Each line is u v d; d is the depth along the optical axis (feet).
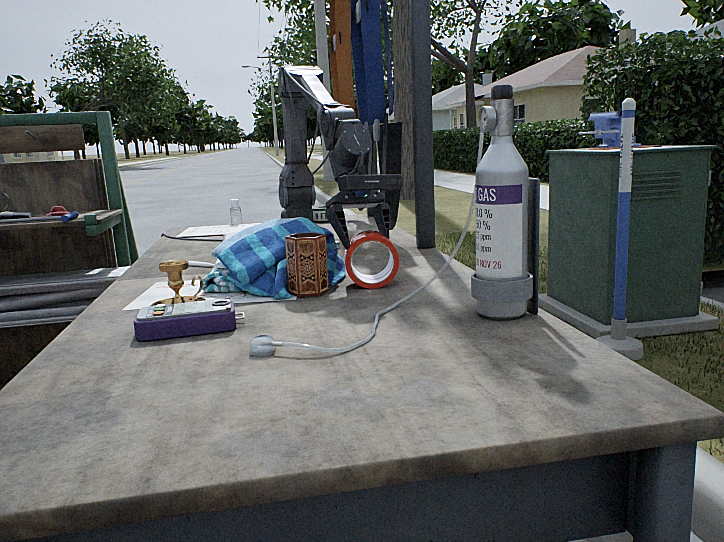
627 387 2.072
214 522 1.846
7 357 9.196
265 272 3.570
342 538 1.936
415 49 4.506
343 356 2.501
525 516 2.044
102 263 9.161
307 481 1.643
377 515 1.942
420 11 4.453
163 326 2.823
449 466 1.712
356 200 3.699
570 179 10.129
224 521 1.851
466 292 3.426
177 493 1.583
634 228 9.194
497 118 2.732
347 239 3.613
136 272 4.450
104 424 1.985
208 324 2.873
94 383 2.342
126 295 3.751
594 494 2.076
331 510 1.909
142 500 1.570
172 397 2.173
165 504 1.584
